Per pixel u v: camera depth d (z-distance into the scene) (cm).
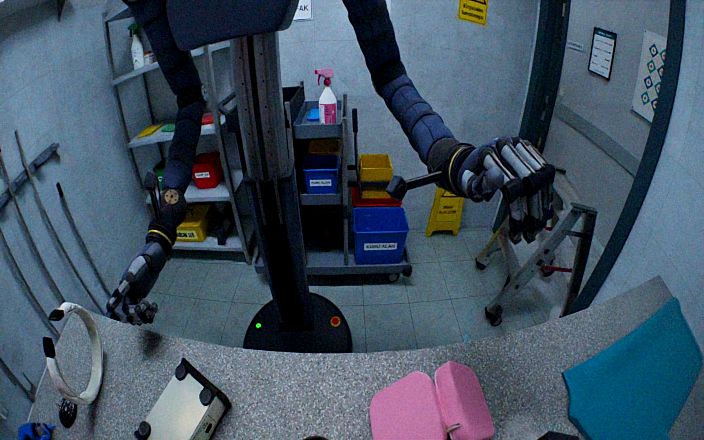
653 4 71.0
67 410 18.1
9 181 36.9
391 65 55.6
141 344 34.2
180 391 26.3
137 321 30.9
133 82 130.2
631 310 37.5
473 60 142.9
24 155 49.3
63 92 75.1
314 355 38.0
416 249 191.2
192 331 130.9
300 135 116.4
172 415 23.6
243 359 36.3
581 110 198.4
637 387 23.5
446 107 159.1
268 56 57.3
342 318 116.9
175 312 138.5
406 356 38.1
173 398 25.3
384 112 160.2
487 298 156.0
